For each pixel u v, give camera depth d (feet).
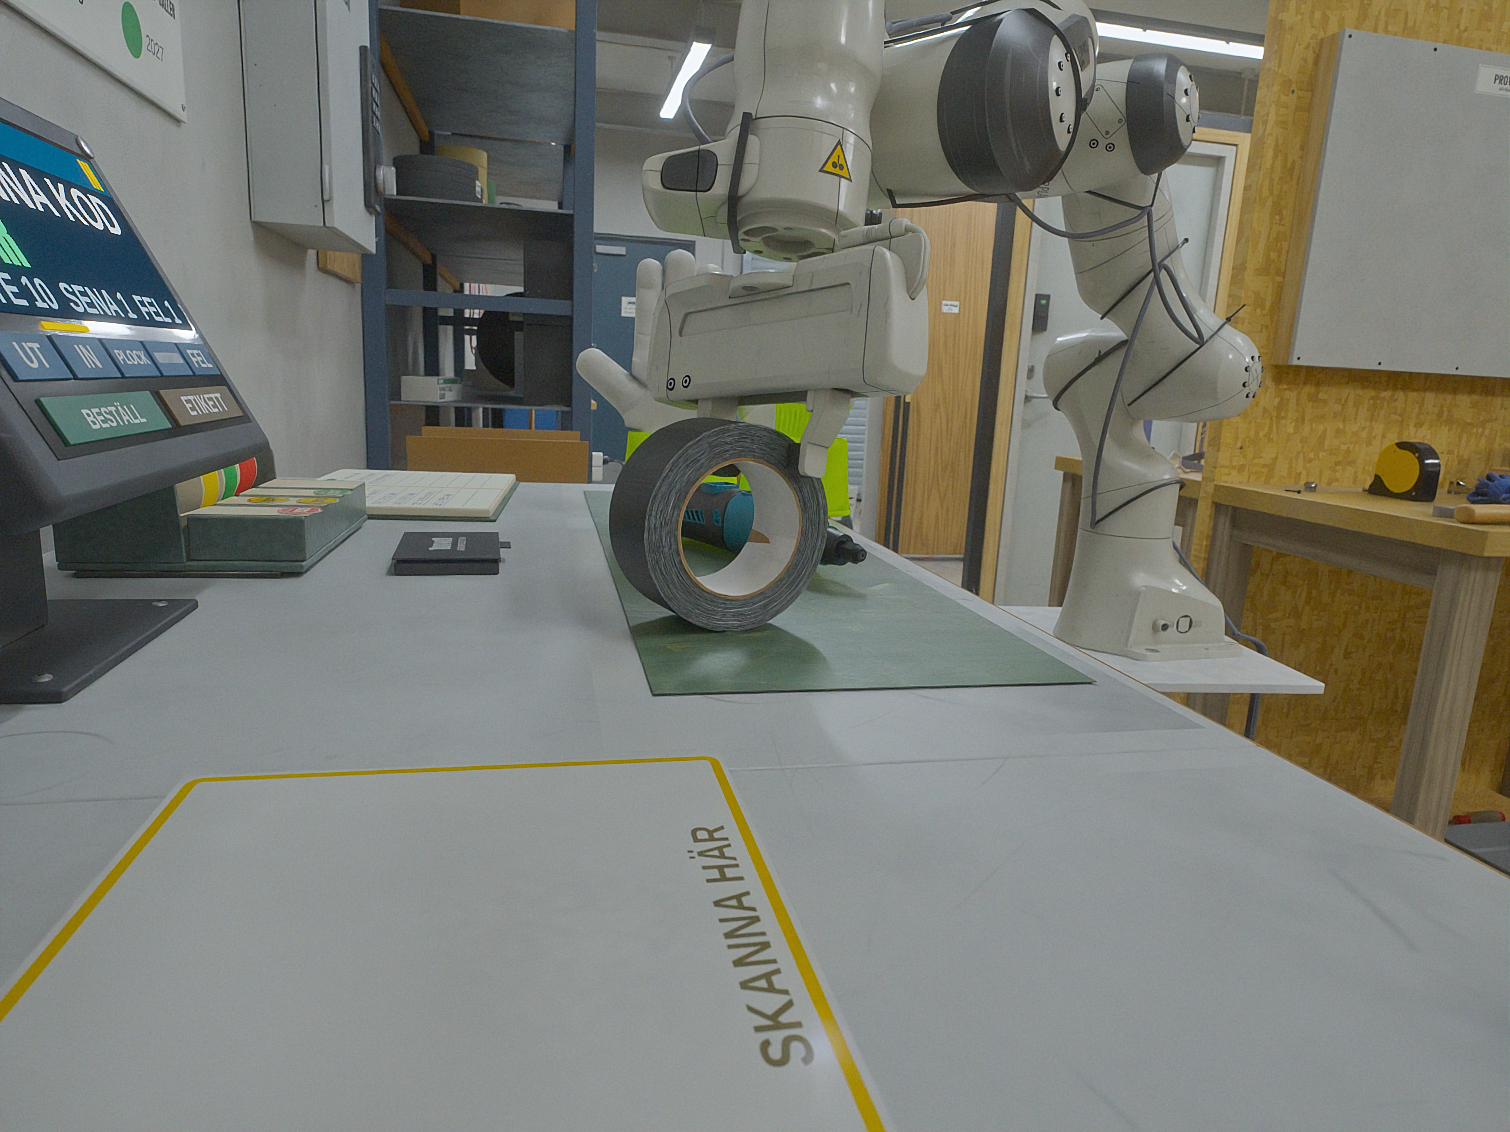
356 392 5.891
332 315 5.204
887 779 1.162
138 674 1.399
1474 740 7.264
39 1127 0.584
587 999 0.728
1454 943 0.866
